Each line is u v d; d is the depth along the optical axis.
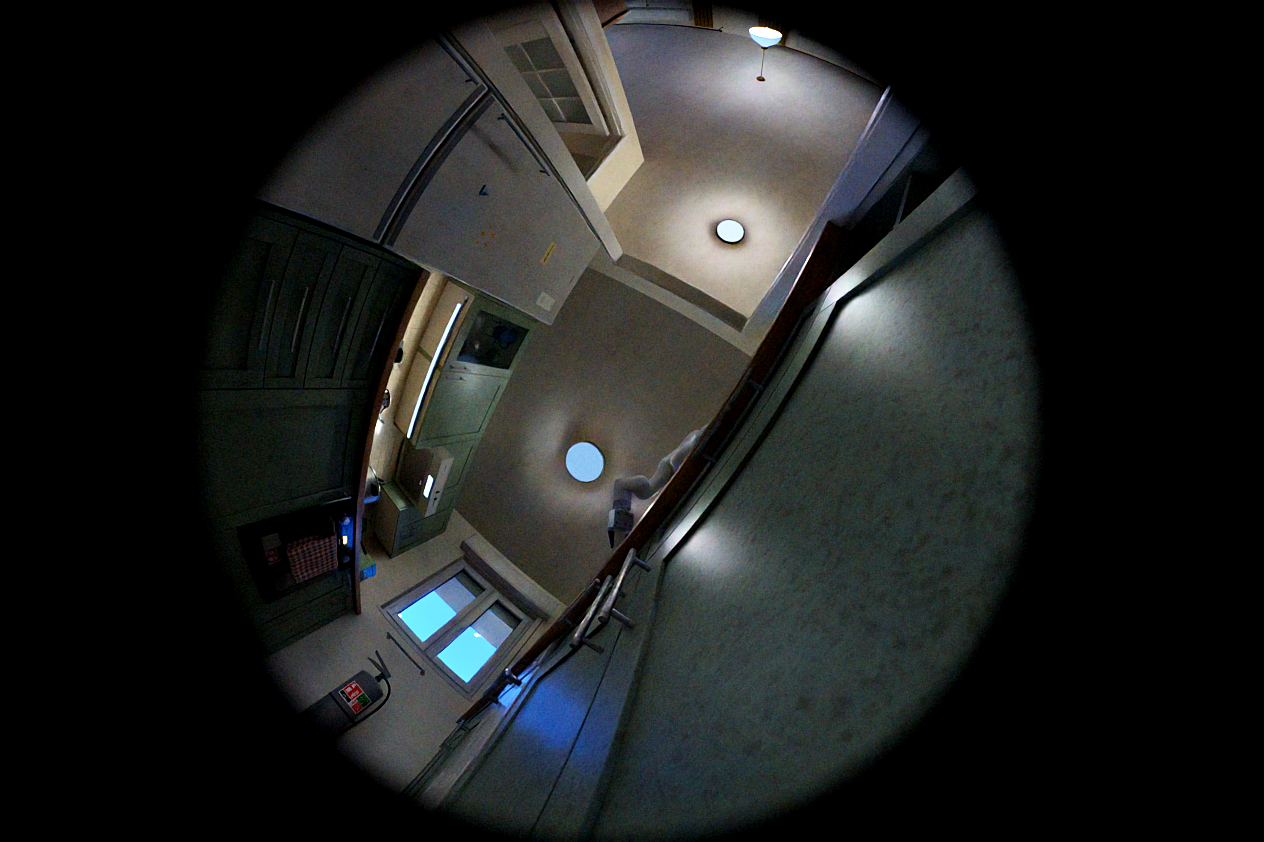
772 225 1.826
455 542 2.518
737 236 1.888
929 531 0.061
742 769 0.052
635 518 2.340
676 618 0.220
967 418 0.061
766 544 0.178
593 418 2.372
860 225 0.377
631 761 0.097
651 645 0.218
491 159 0.623
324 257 0.453
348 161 0.302
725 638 0.139
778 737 0.055
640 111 1.977
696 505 0.420
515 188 0.786
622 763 0.099
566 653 0.456
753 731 0.066
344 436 0.832
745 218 1.882
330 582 0.981
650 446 2.261
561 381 2.426
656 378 2.208
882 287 0.184
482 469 2.746
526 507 2.629
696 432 0.924
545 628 2.218
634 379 2.256
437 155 0.483
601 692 0.198
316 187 0.280
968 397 0.063
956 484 0.057
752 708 0.078
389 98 0.255
